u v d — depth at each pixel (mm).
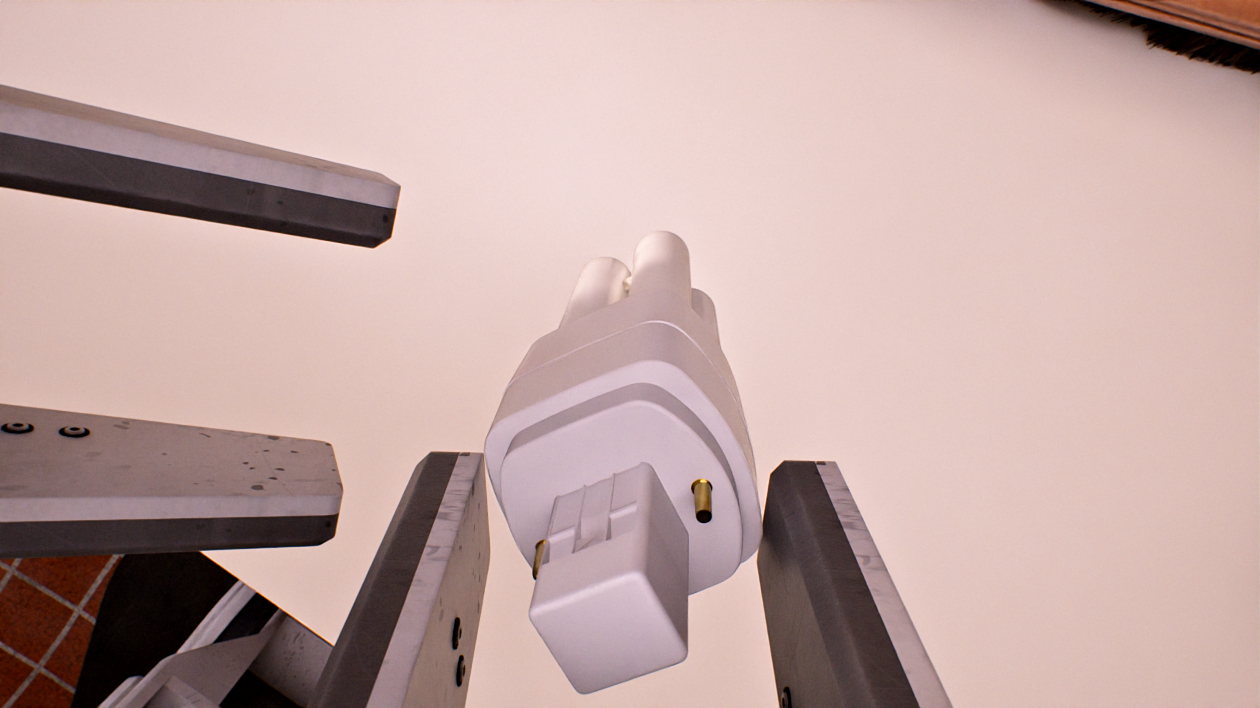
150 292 325
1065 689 378
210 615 783
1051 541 367
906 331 350
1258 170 352
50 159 85
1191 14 311
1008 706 377
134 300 325
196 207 94
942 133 339
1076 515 367
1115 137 345
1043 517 366
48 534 96
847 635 79
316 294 329
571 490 104
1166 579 374
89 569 1084
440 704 86
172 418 332
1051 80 340
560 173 330
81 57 311
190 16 312
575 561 88
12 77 310
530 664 357
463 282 333
